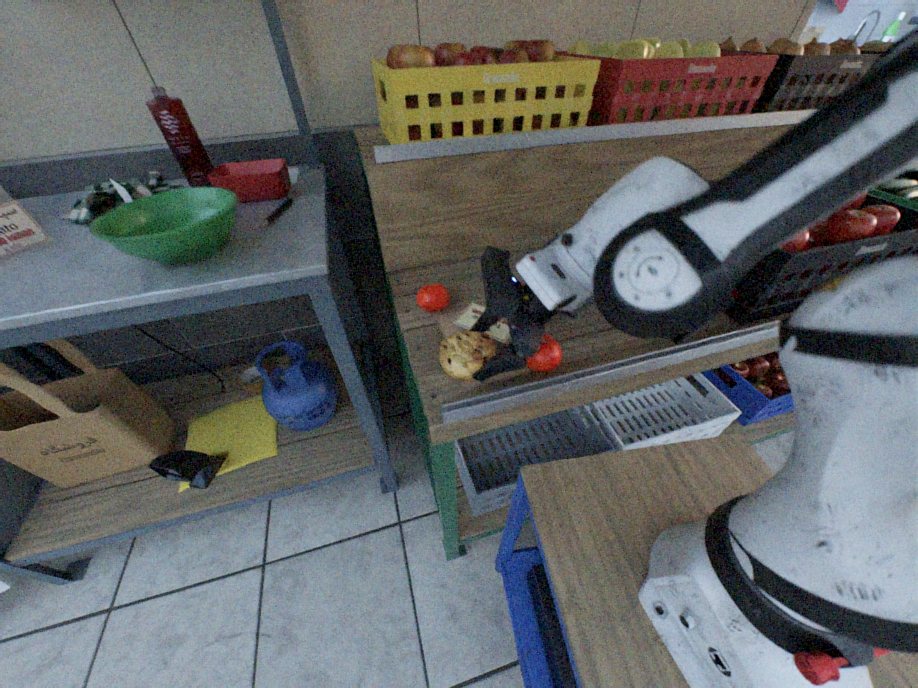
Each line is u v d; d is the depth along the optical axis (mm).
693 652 342
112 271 498
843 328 192
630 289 258
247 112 784
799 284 544
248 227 597
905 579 200
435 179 614
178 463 794
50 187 770
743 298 565
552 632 647
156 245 449
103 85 686
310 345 1308
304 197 696
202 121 772
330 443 989
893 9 2104
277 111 799
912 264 184
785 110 790
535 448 1030
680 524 437
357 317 1240
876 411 180
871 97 194
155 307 478
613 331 574
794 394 233
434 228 679
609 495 469
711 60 664
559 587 393
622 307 267
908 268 183
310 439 999
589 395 486
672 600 364
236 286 481
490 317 524
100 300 444
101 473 904
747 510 289
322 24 720
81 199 650
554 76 608
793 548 240
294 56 742
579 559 414
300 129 788
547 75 604
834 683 263
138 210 531
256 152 844
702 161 749
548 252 378
